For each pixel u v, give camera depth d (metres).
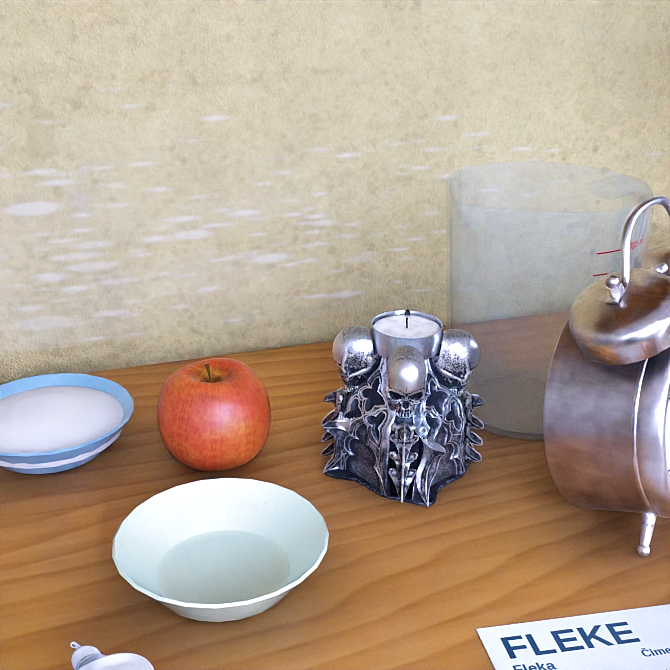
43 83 0.588
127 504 0.501
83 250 0.637
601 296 0.427
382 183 0.689
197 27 0.604
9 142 0.595
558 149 0.726
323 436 0.536
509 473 0.533
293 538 0.456
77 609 0.424
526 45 0.683
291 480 0.524
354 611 0.425
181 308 0.676
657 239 0.790
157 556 0.450
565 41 0.692
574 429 0.444
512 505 0.504
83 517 0.490
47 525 0.483
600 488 0.452
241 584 0.435
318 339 0.722
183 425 0.507
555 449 0.452
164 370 0.651
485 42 0.672
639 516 0.496
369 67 0.651
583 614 0.425
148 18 0.593
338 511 0.497
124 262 0.649
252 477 0.527
